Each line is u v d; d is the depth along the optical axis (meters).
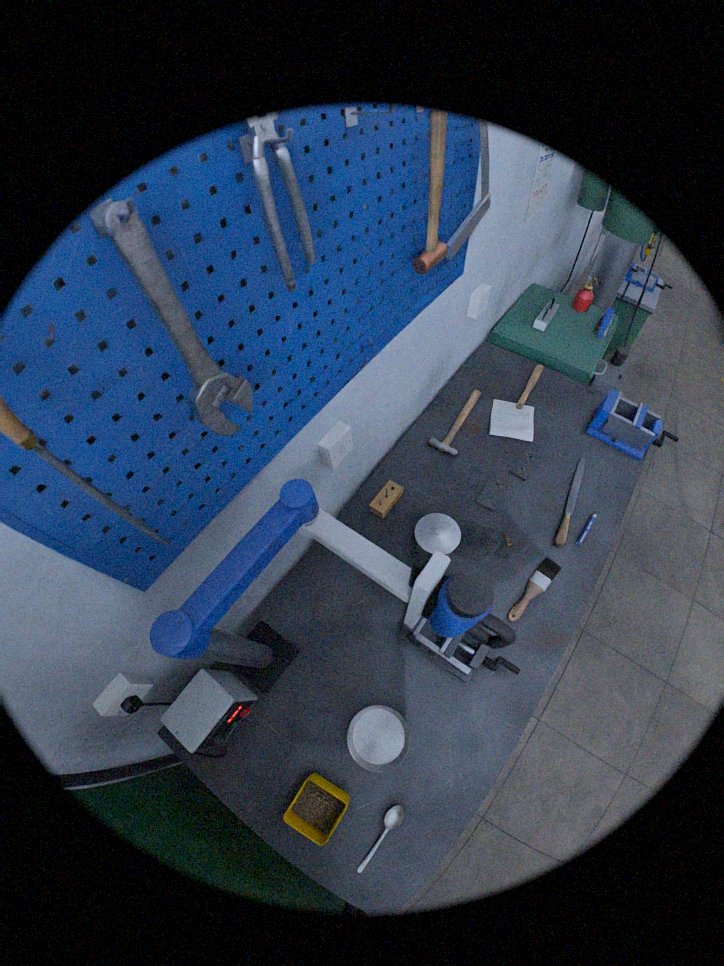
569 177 1.307
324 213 0.462
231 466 0.598
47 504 0.363
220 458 0.567
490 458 1.184
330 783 0.783
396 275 0.690
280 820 0.760
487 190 0.710
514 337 1.442
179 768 0.952
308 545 1.107
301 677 0.912
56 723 0.549
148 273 0.292
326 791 0.780
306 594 1.012
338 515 1.122
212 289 0.398
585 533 1.024
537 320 1.433
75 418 0.346
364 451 1.082
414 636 0.927
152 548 0.541
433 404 1.307
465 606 0.457
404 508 1.118
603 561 0.998
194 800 0.858
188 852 0.642
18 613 0.405
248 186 0.354
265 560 0.607
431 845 0.718
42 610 0.438
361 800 0.774
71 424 0.345
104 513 0.436
